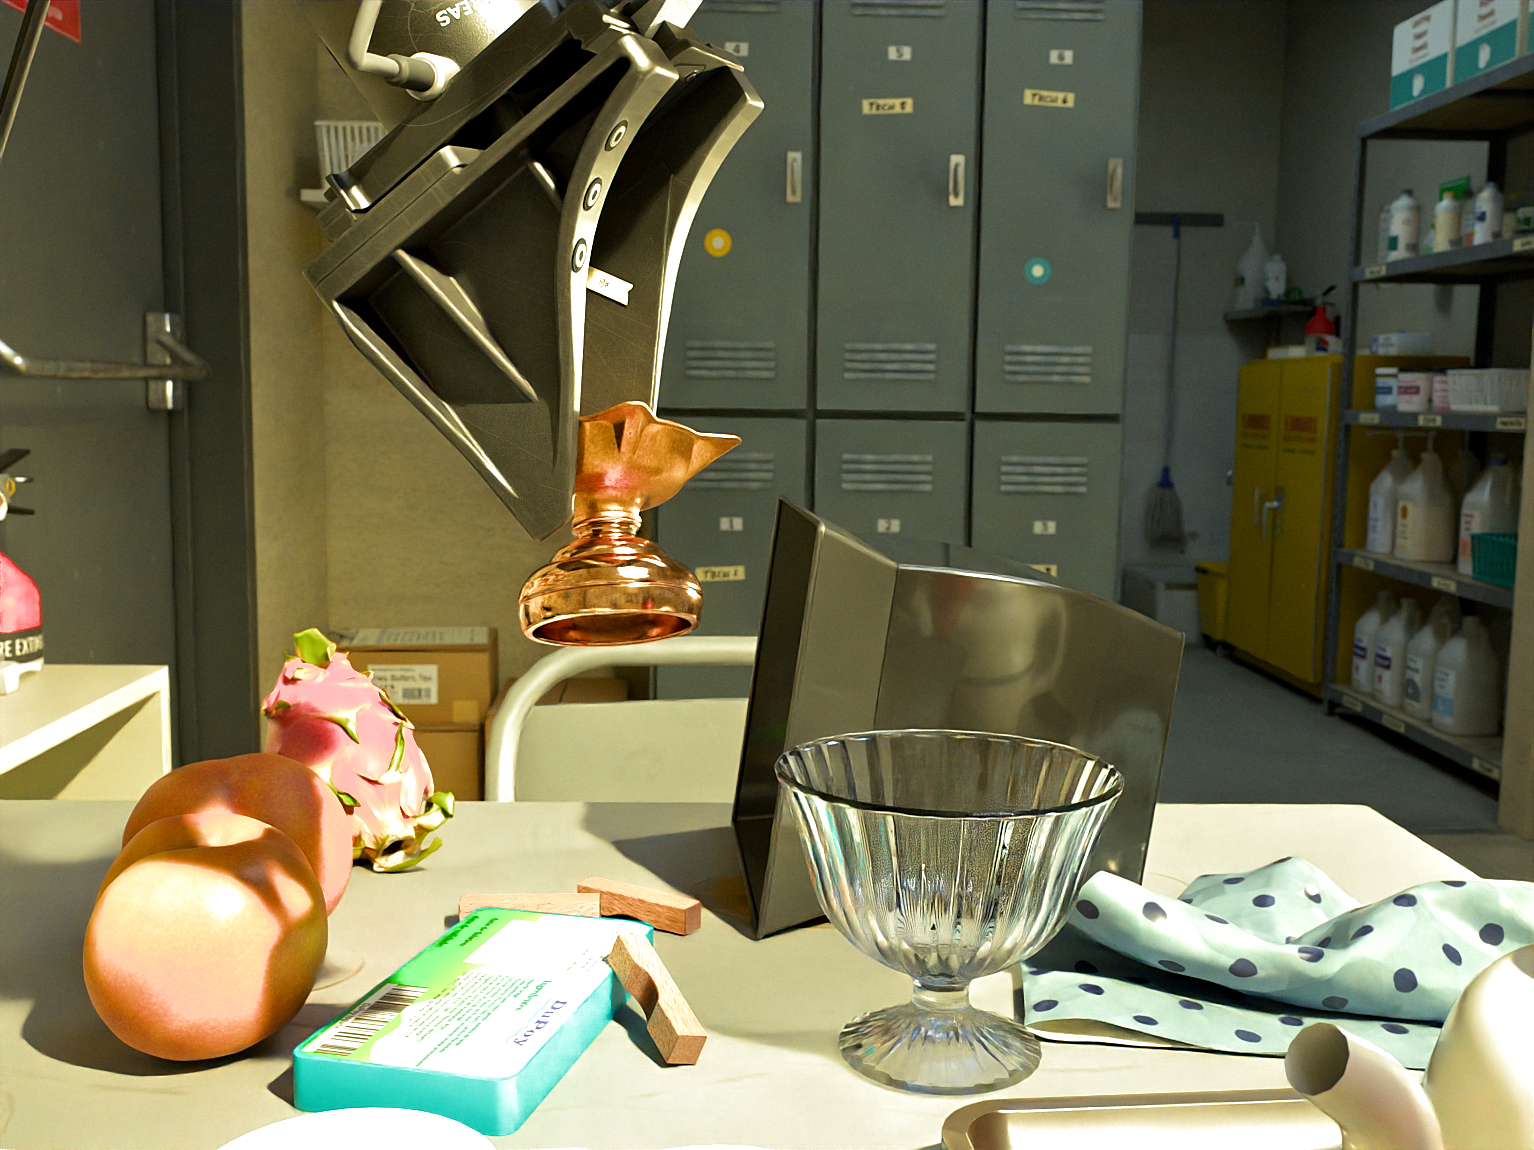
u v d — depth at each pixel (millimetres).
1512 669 3506
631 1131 481
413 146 374
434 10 376
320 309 3187
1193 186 6426
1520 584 3475
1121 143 2817
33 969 607
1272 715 4770
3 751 1060
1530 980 352
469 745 2953
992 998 592
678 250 445
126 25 2429
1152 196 6424
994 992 598
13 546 2053
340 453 3239
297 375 3016
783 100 2783
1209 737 4445
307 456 3096
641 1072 523
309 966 524
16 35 2048
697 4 398
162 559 2610
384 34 379
